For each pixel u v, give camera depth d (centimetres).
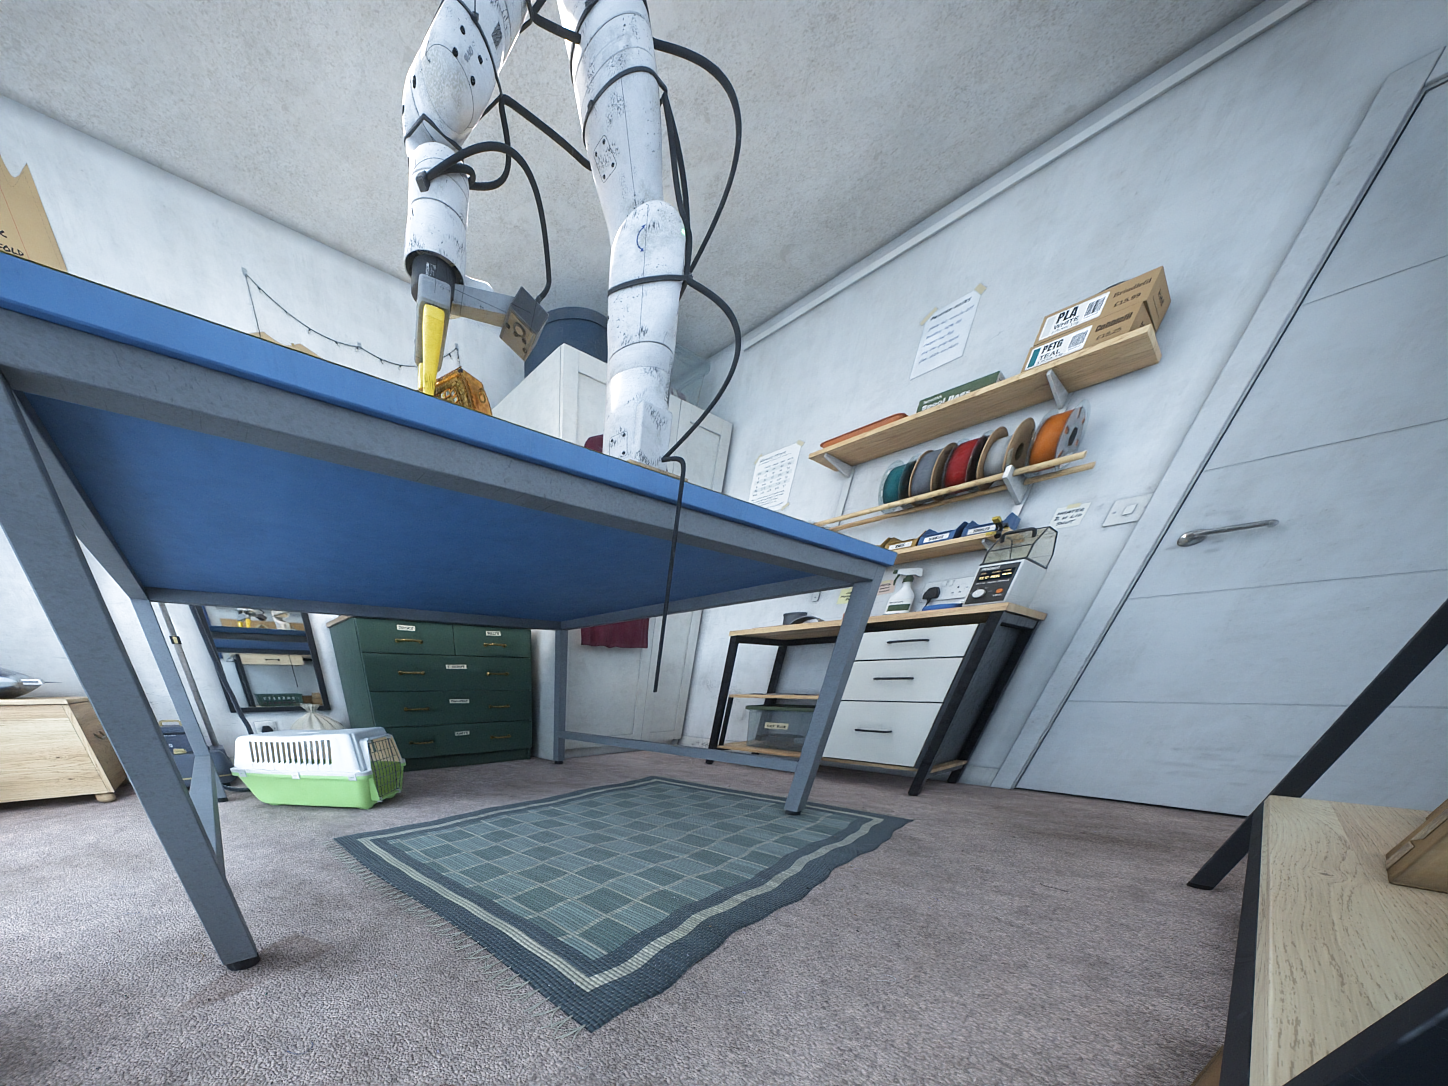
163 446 52.7
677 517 66.9
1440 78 92.4
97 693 44.9
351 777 138.0
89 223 133.2
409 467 50.9
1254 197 110.0
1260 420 117.4
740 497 222.7
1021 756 170.0
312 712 209.6
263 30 107.1
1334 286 106.1
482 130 126.5
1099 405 135.5
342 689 223.9
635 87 51.6
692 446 207.6
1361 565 112.9
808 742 130.2
